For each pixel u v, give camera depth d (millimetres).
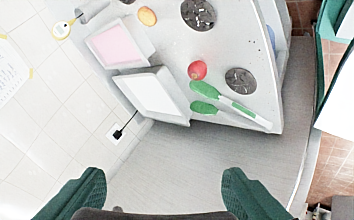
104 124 833
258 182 91
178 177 651
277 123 494
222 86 526
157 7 431
